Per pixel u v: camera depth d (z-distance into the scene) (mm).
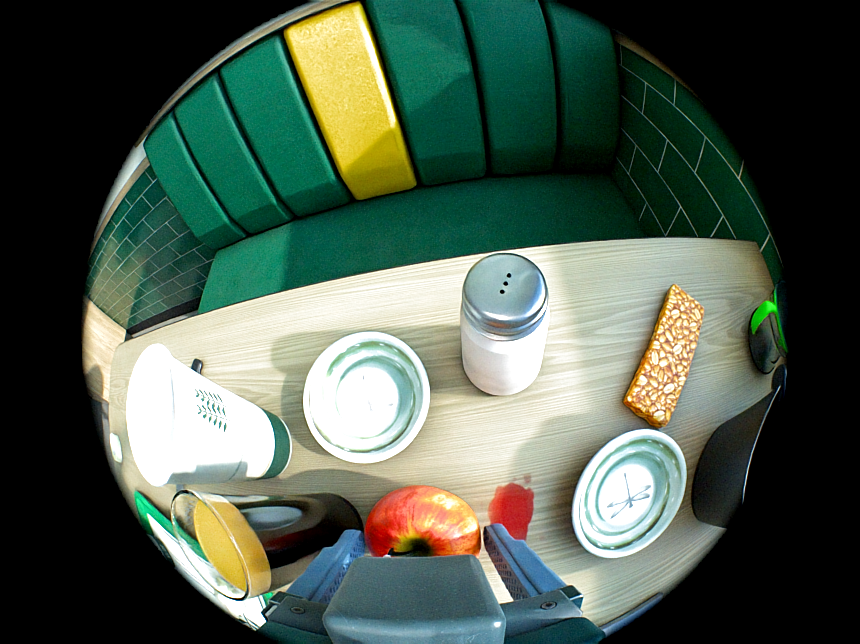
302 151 565
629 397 192
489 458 209
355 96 473
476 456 211
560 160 639
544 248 265
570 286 247
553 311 241
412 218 687
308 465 226
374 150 591
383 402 228
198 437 127
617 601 131
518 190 675
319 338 268
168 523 193
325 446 207
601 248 256
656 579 128
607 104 464
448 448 216
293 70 395
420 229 668
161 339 319
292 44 323
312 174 622
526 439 209
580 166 648
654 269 239
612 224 595
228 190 605
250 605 162
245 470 173
